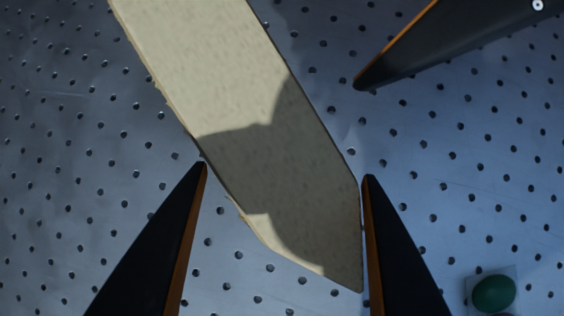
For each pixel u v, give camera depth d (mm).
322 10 320
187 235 170
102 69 321
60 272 291
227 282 296
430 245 282
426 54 129
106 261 302
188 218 175
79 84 320
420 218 286
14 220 301
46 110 318
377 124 300
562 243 274
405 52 134
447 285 275
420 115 299
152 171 302
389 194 290
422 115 299
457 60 306
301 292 281
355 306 277
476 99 300
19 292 289
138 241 161
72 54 326
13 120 319
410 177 303
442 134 296
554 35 311
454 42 121
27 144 313
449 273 277
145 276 148
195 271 296
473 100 300
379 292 152
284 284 282
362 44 312
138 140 307
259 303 281
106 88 318
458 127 307
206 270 287
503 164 289
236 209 294
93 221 297
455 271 277
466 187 288
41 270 292
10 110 321
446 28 122
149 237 164
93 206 300
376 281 159
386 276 157
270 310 279
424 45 129
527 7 101
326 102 305
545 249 275
